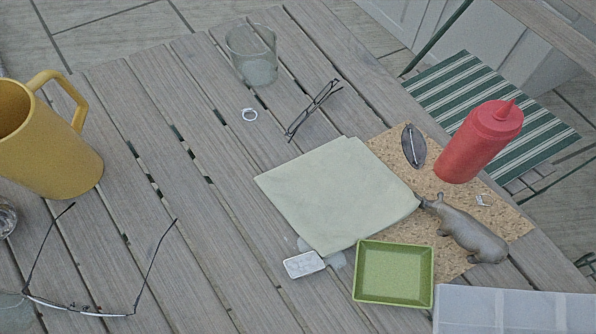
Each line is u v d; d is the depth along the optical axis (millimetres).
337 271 599
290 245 614
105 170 665
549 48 1161
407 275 587
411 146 673
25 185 578
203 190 650
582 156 1469
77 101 597
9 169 523
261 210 636
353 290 565
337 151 666
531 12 867
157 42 1683
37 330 569
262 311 578
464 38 1391
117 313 578
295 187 642
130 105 713
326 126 694
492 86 1028
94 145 683
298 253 609
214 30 776
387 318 573
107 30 1709
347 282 592
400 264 593
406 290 579
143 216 634
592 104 1552
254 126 695
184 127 695
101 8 1757
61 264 606
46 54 1664
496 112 494
